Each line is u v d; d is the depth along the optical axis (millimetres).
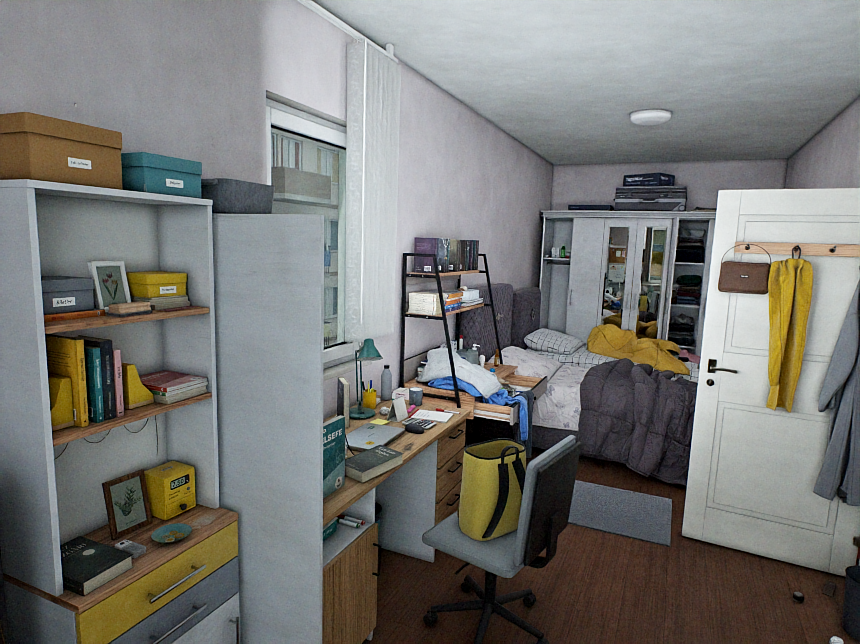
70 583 1458
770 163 6306
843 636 2479
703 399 3154
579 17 2619
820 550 2968
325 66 2669
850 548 2902
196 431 1919
